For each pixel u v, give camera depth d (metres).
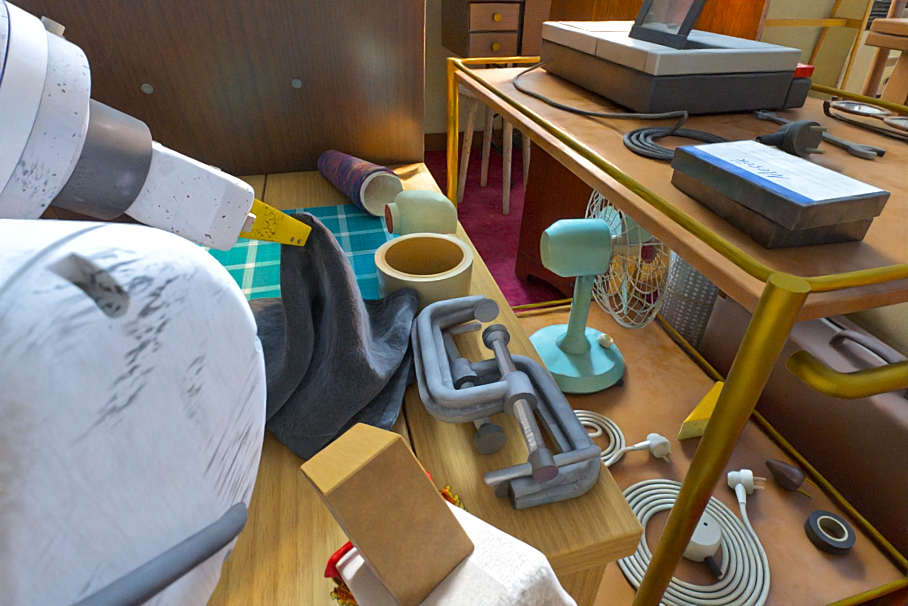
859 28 2.424
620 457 0.758
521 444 0.358
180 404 0.105
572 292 1.375
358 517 0.179
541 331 0.962
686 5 1.298
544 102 0.603
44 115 0.195
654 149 0.446
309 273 0.383
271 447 0.351
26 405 0.070
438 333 0.407
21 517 0.069
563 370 0.870
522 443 0.359
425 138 2.562
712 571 0.612
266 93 0.710
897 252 0.300
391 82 0.746
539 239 1.430
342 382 0.341
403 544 0.184
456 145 0.828
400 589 0.181
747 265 0.257
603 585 0.605
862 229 0.306
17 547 0.069
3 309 0.072
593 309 1.087
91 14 0.598
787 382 0.817
